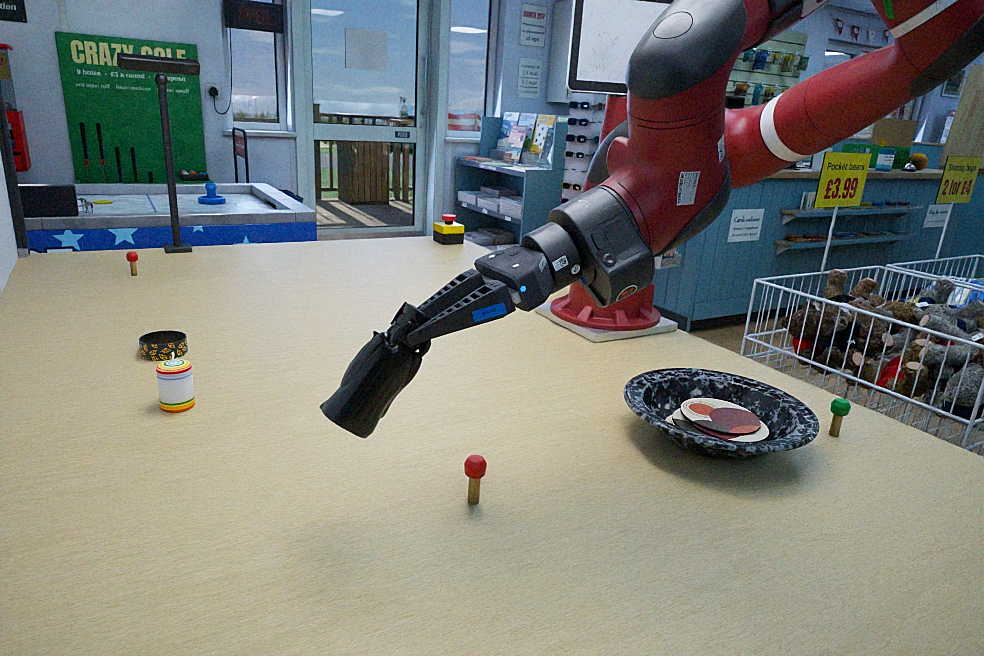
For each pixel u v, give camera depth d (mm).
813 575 582
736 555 602
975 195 5437
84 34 3661
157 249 1619
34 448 708
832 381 3172
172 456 708
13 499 619
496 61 5060
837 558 607
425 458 736
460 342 1106
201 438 749
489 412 857
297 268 1520
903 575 589
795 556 606
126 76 3817
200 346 1019
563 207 599
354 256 1672
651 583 559
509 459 744
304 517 619
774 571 584
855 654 497
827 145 952
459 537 604
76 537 573
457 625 501
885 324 1792
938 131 8190
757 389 866
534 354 1072
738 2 542
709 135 567
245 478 676
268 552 569
